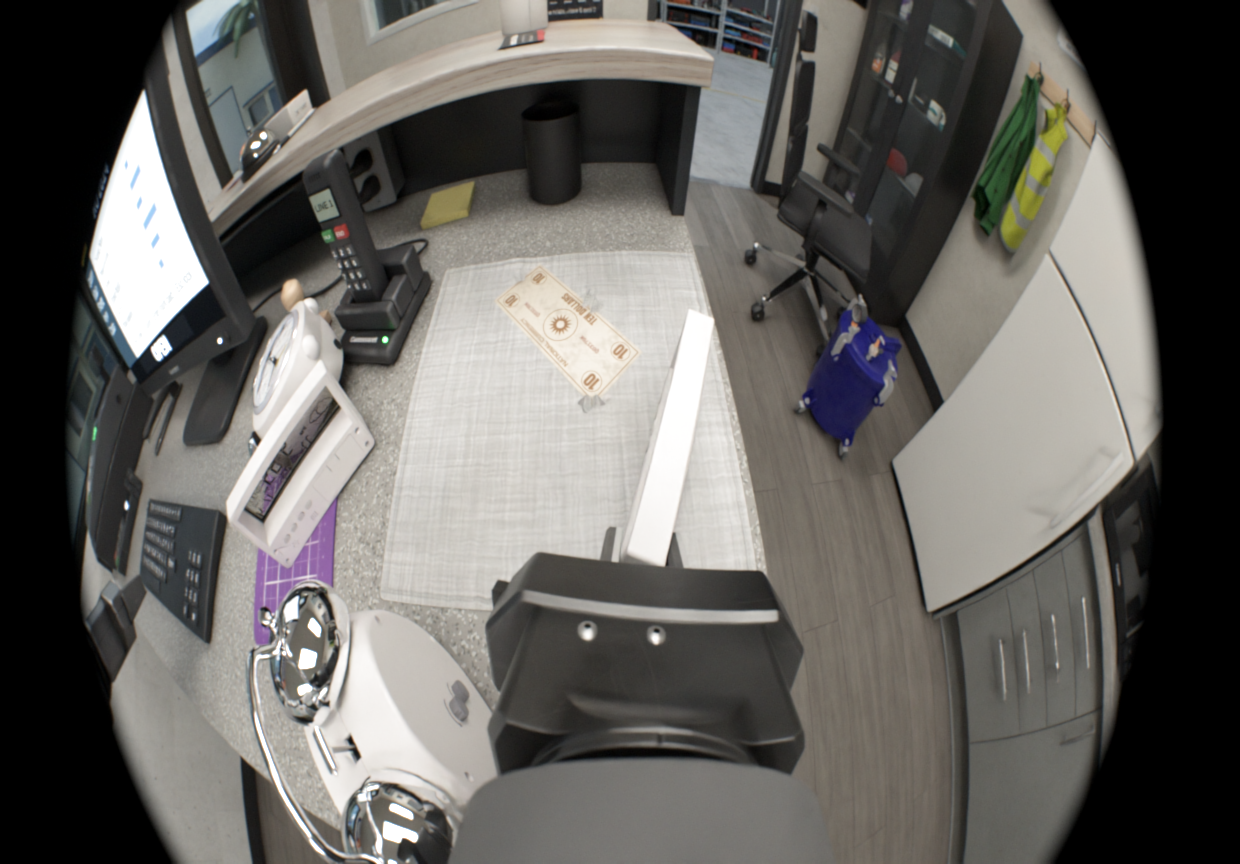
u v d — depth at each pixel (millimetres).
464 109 386
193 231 110
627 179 457
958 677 788
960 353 1200
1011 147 492
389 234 413
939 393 1392
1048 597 376
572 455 269
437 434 273
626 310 336
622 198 432
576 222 403
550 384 295
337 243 234
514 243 385
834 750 825
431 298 346
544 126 340
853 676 931
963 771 589
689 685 79
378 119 250
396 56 1263
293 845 486
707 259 1805
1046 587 394
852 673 936
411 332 325
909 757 748
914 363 1594
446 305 339
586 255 372
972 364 1115
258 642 173
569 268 362
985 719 544
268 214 376
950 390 1302
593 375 300
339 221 217
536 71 259
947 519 895
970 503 775
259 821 454
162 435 244
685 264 371
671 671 83
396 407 285
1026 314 470
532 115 376
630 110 422
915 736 780
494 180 461
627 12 1343
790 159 1165
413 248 303
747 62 5112
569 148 373
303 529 214
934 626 962
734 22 4571
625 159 481
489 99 384
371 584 217
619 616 102
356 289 275
